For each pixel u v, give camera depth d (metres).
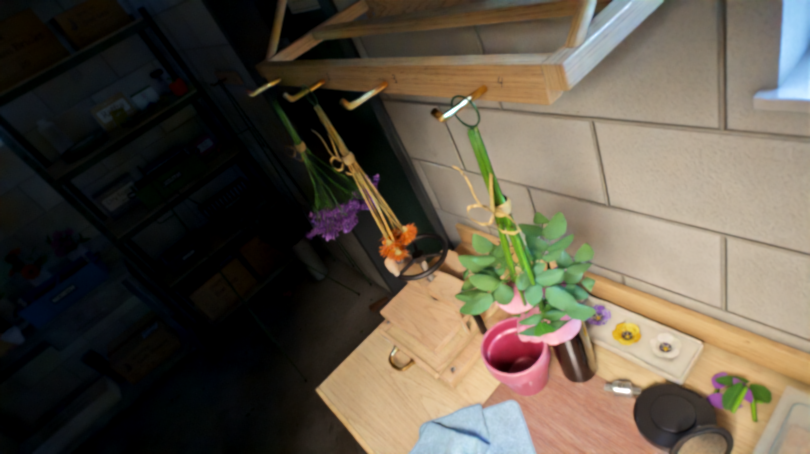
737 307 0.817
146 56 2.767
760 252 0.707
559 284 0.575
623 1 0.403
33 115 2.512
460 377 1.068
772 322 0.782
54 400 2.915
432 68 0.482
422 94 0.528
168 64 2.845
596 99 0.738
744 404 0.810
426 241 2.181
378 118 1.313
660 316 0.966
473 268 0.621
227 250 3.150
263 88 0.807
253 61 1.842
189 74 2.535
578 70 0.372
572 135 0.828
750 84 0.559
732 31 0.535
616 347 0.971
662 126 0.684
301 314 2.948
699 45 0.571
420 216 2.026
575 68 0.369
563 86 0.372
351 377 1.214
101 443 2.785
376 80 0.583
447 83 0.481
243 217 2.996
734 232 0.717
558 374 0.988
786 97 0.524
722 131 0.623
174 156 2.808
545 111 0.837
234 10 1.753
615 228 0.912
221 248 2.889
